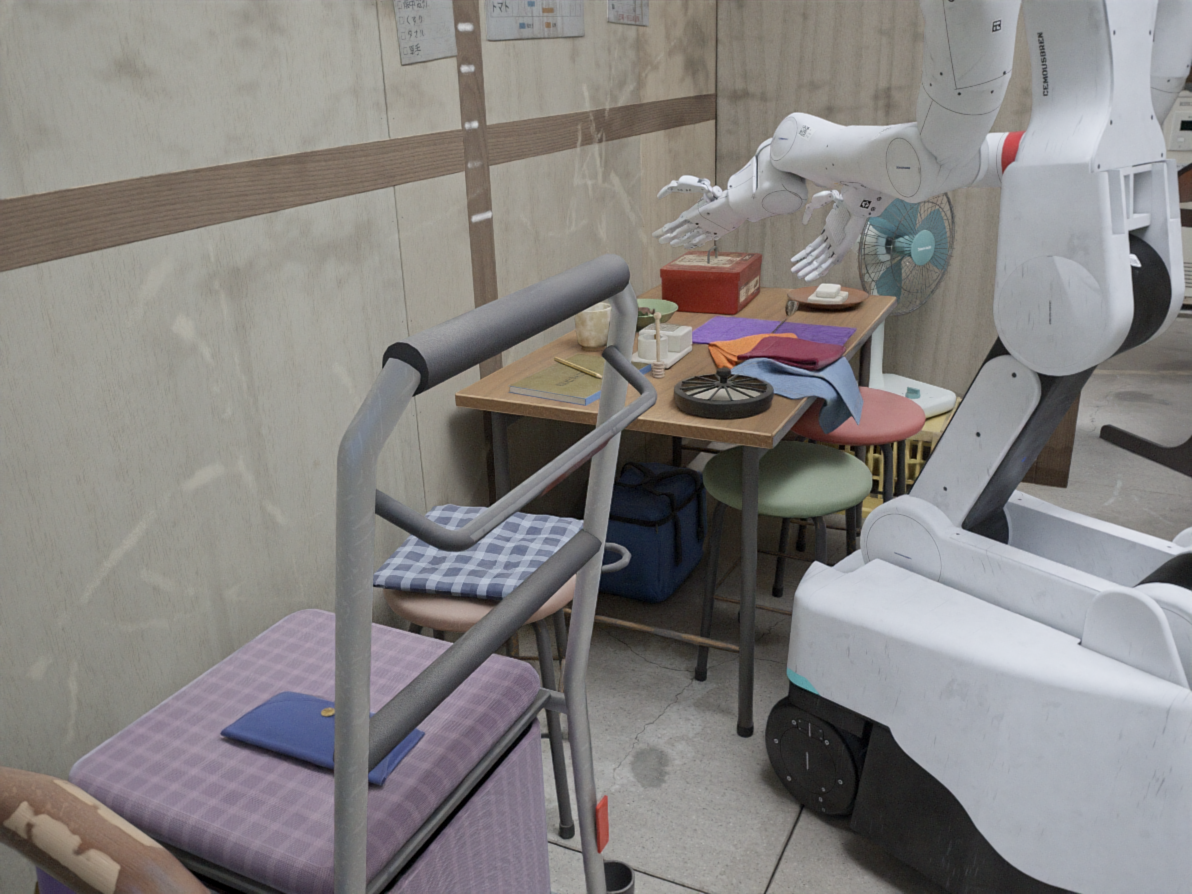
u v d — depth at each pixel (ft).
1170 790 3.793
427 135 5.140
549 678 4.670
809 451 5.981
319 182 4.482
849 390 5.710
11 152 3.188
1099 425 9.916
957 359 8.581
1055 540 4.766
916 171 3.869
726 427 4.894
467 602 4.479
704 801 5.148
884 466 6.485
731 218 5.334
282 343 4.417
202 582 4.180
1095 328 3.818
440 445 5.634
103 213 3.521
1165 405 10.392
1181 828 3.794
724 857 4.781
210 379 4.075
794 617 4.665
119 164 3.555
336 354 4.748
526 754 3.221
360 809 2.146
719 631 6.651
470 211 5.581
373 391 1.821
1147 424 9.899
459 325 1.970
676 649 6.469
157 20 3.609
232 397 4.196
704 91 8.462
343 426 4.864
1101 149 3.695
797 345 5.928
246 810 2.654
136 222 3.650
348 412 4.884
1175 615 3.855
